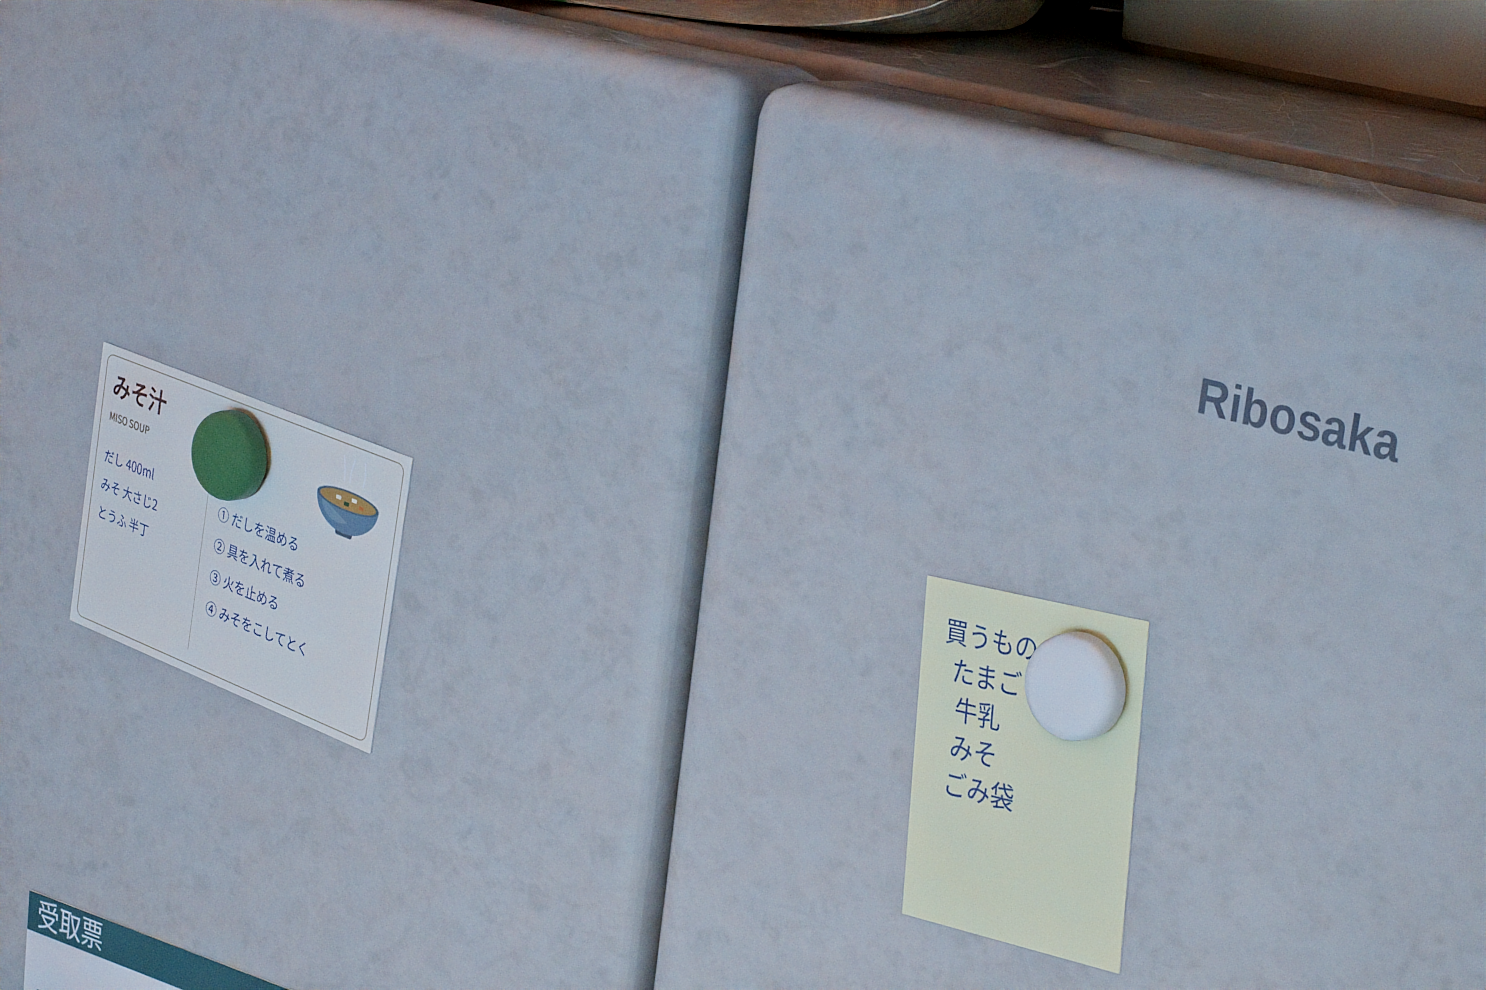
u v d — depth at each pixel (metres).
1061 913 1.074
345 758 1.252
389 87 1.211
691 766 1.158
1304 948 1.025
